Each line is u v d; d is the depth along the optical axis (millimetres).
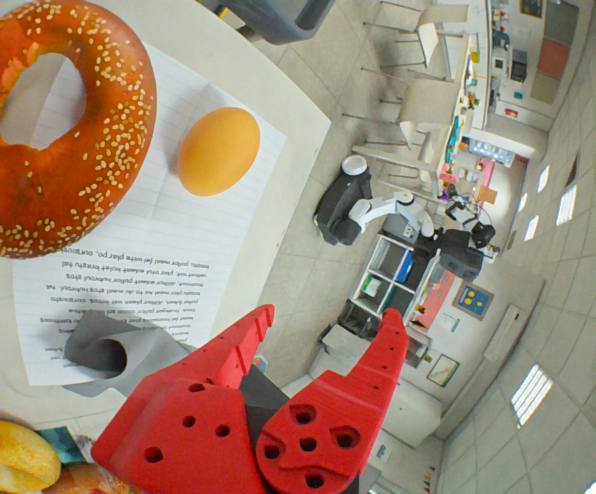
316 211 1867
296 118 187
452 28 2144
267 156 183
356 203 1824
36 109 55
